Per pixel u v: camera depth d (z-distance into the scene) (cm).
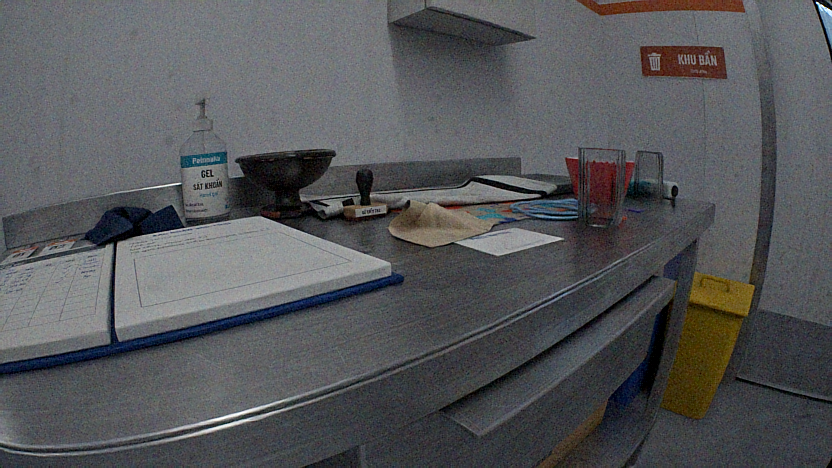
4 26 26.7
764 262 105.3
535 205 65.3
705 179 120.8
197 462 13.2
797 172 89.5
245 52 65.4
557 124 127.8
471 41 98.8
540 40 116.8
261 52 67.3
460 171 100.5
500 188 80.8
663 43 122.4
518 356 25.9
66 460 8.9
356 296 28.0
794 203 92.6
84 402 12.4
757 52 88.8
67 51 42.4
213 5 59.0
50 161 45.1
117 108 52.4
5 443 5.9
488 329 23.5
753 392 103.2
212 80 62.7
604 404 85.7
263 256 32.6
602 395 40.8
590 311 31.9
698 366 101.0
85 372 14.8
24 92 37.7
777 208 99.9
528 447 31.5
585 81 136.9
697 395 101.1
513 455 30.1
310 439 16.8
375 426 19.1
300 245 36.1
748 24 88.0
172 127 59.9
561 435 35.7
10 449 6.2
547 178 102.6
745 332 109.5
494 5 81.3
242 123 68.1
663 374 80.5
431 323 23.6
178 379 16.2
